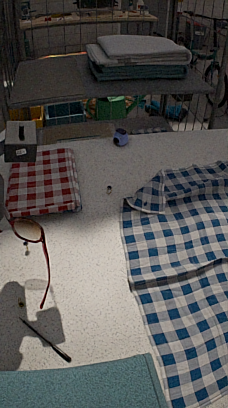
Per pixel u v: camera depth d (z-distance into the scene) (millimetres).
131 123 1529
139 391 331
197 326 511
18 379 336
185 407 395
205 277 590
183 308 540
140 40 1039
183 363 459
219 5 4402
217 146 931
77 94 909
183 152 898
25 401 310
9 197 699
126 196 757
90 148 899
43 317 521
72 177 752
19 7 2872
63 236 663
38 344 481
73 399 321
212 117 1065
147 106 2833
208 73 2940
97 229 680
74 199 696
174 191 771
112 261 619
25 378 338
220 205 739
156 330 508
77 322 518
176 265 608
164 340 493
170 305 546
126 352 478
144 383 339
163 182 762
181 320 522
